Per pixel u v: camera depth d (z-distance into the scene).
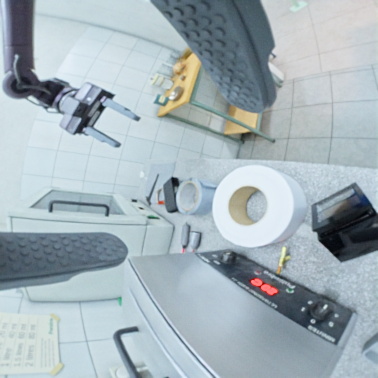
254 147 1.426
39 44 0.544
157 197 0.662
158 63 0.999
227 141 1.491
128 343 0.305
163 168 0.680
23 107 0.673
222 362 0.074
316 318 0.121
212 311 0.140
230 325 0.119
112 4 0.470
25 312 0.281
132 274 0.196
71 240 0.059
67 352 0.211
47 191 0.572
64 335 0.263
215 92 1.305
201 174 0.466
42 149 0.812
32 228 0.327
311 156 0.999
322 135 0.931
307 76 0.973
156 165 0.749
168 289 0.169
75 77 0.771
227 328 0.115
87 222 0.404
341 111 0.801
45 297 0.357
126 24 0.684
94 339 0.287
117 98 0.954
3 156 0.689
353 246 0.139
